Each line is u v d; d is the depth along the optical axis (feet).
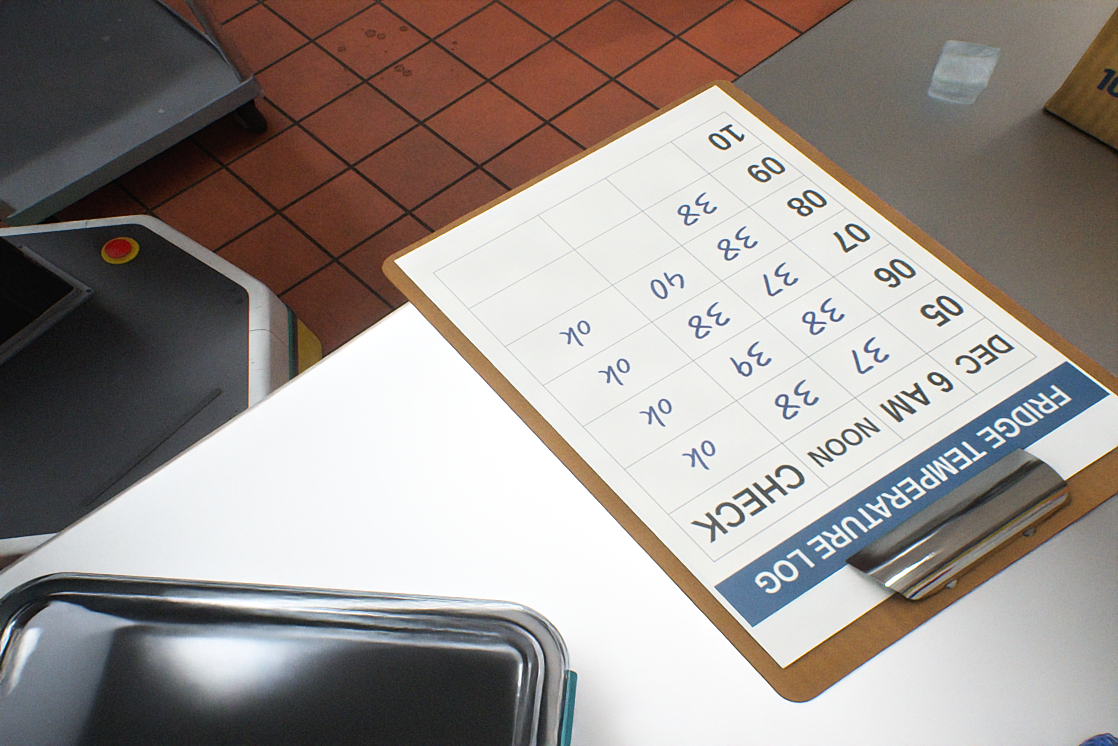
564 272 1.609
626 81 5.474
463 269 1.624
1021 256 1.588
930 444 1.443
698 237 1.621
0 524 3.710
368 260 5.083
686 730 1.318
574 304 1.582
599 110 5.401
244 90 4.947
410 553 1.444
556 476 1.480
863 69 1.770
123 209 5.317
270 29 5.802
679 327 1.552
